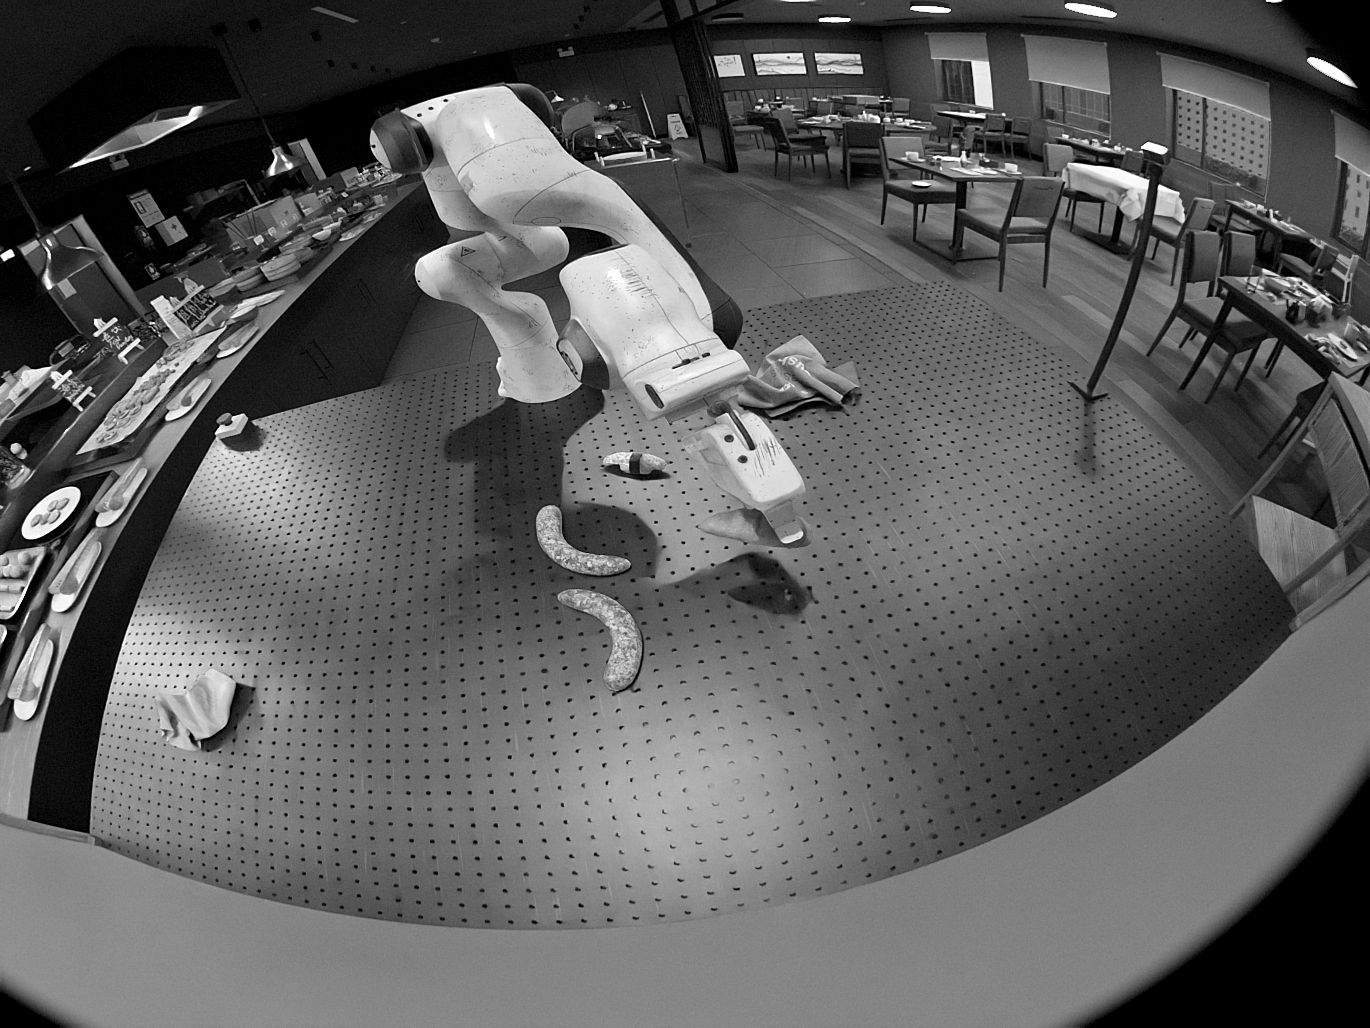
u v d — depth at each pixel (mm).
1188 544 442
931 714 432
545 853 400
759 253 3324
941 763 381
